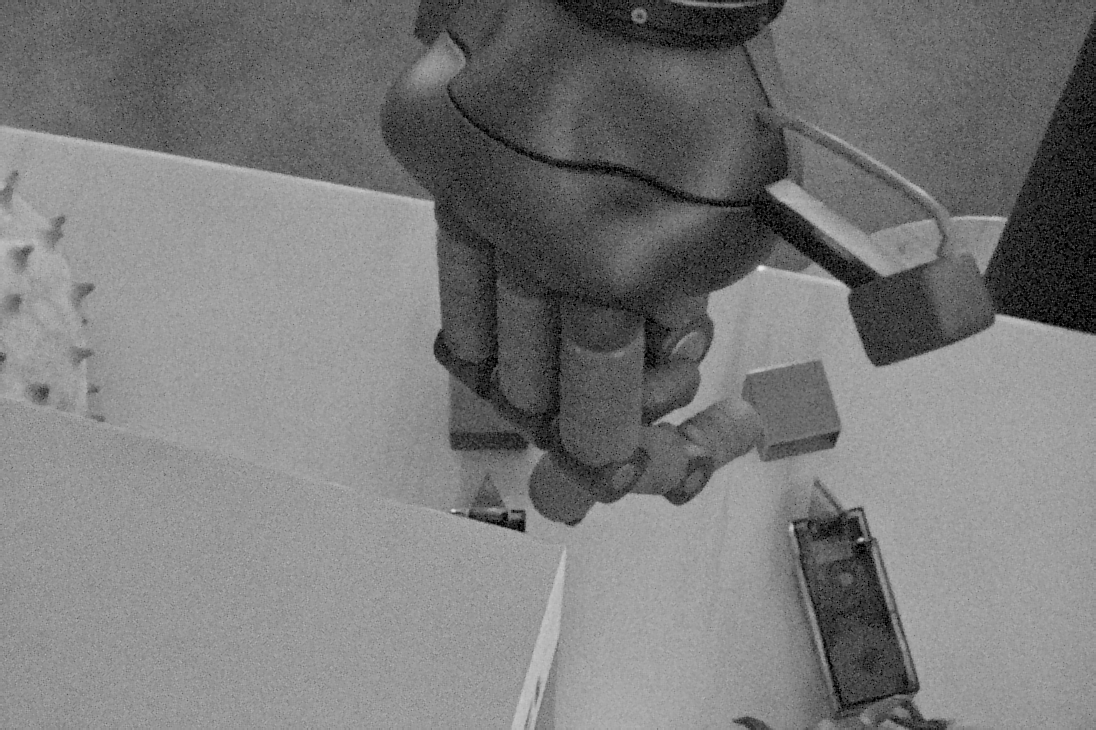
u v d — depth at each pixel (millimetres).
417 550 310
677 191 419
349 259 614
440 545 310
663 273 421
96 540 313
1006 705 549
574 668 561
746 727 534
